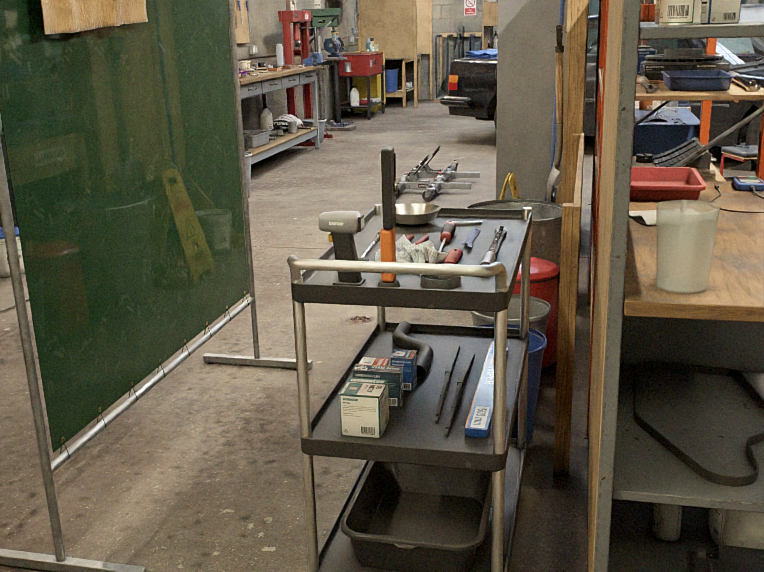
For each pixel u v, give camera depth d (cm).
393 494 233.0
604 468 162.7
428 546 193.7
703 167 348.1
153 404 329.5
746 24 135.4
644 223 205.1
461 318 413.5
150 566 230.9
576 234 247.2
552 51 488.5
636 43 139.6
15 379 356.7
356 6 1356.8
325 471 276.9
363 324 409.2
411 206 240.0
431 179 770.1
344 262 166.4
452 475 230.9
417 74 1513.8
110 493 267.5
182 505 259.7
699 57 309.4
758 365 218.3
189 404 328.6
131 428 310.3
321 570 202.4
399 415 200.8
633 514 230.4
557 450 268.3
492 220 235.3
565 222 246.9
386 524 219.3
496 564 185.0
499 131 508.4
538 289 335.5
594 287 277.9
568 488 262.9
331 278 186.7
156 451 293.1
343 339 390.8
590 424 252.2
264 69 867.6
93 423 315.1
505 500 229.3
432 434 191.2
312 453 187.0
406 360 210.9
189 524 249.7
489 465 178.1
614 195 147.5
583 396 325.6
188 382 348.8
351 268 165.9
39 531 248.4
